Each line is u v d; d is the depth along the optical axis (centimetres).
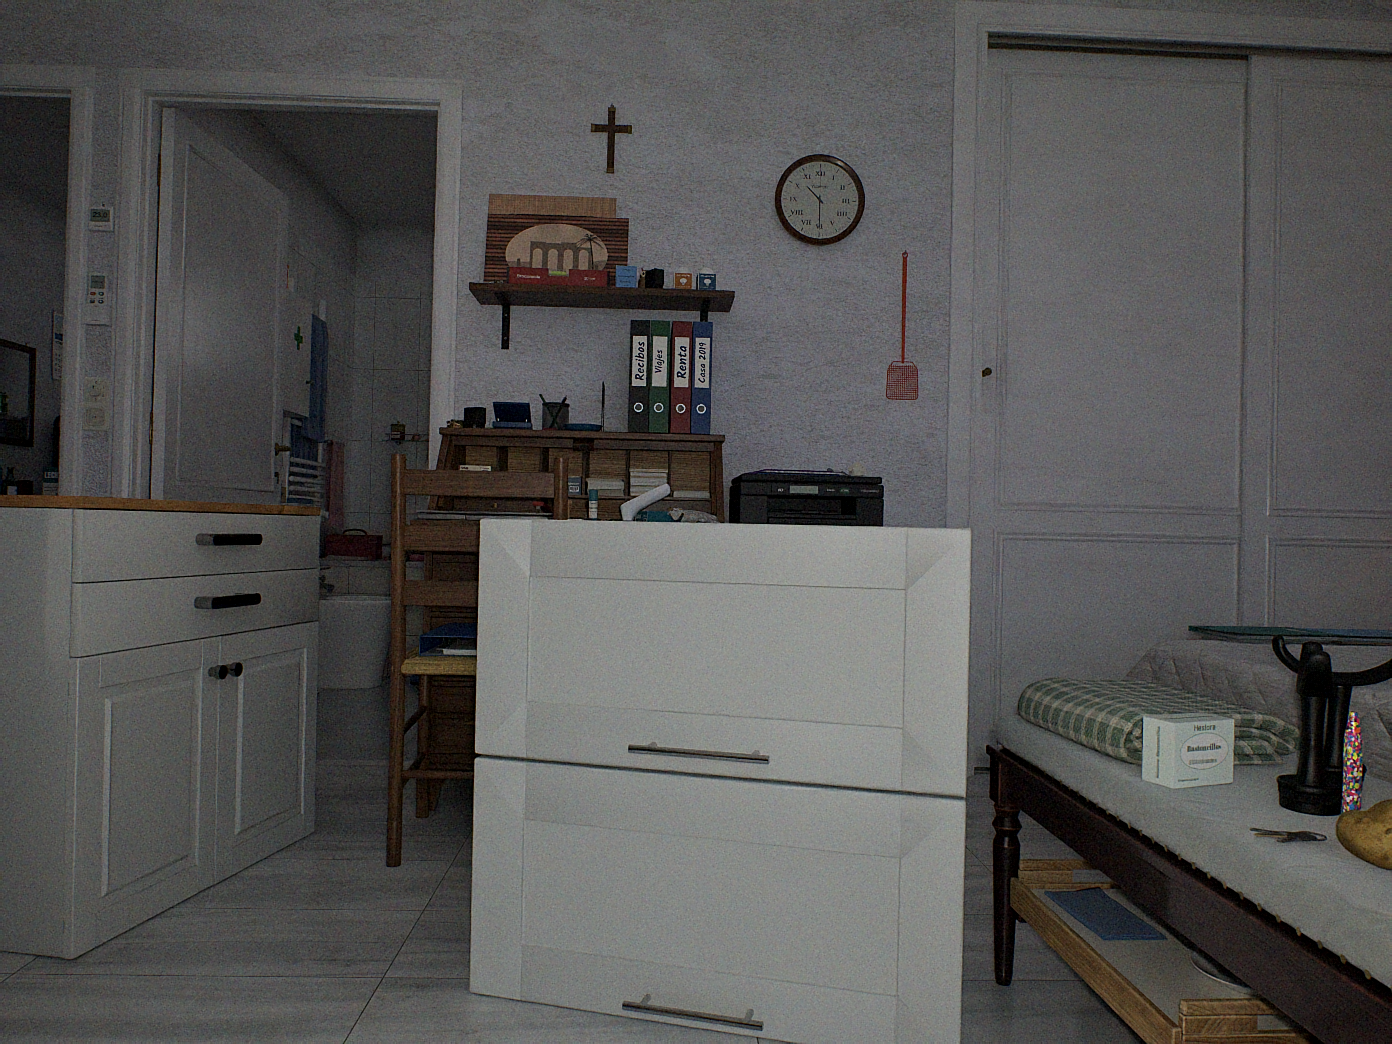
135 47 313.9
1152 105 333.9
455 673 225.6
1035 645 330.7
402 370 573.9
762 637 153.4
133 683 187.0
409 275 574.5
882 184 323.1
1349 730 106.9
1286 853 99.7
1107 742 139.2
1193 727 125.9
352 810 267.8
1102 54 333.4
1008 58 332.1
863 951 148.8
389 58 317.1
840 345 322.1
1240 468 333.9
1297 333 331.4
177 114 326.1
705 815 154.6
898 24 323.8
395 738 224.6
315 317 475.0
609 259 314.4
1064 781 144.9
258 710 224.5
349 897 205.7
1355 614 331.3
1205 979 135.2
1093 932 150.7
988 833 260.1
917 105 323.8
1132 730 139.0
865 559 149.0
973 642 322.8
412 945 183.0
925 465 322.9
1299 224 331.7
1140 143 333.7
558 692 161.9
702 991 154.3
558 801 160.9
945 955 145.1
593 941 159.7
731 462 320.3
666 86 320.6
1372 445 332.1
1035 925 158.8
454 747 269.0
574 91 319.3
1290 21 327.5
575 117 319.3
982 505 330.4
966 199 322.6
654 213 320.0
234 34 315.1
